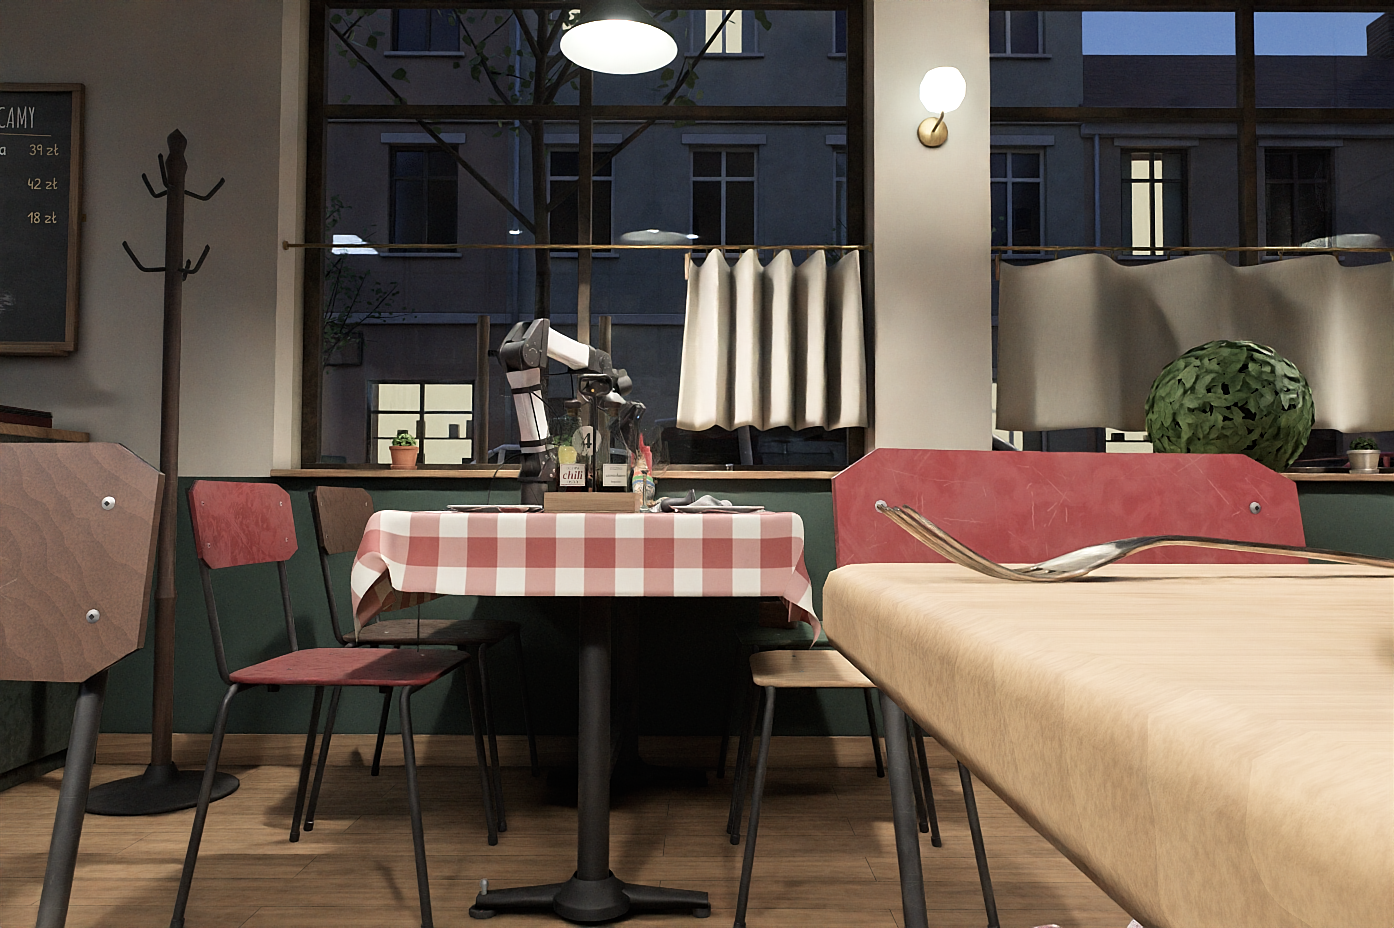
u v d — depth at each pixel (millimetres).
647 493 2462
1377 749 81
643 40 2436
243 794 2617
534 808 2507
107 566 707
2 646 704
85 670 692
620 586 1712
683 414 3047
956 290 2973
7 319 2961
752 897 1943
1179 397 2579
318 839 2268
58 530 719
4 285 2965
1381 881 69
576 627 2935
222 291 2975
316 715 2243
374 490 2951
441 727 2924
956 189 2985
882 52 3002
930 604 210
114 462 724
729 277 3124
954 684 171
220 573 2942
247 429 2959
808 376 2978
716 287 2908
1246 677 115
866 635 251
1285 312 3005
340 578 2941
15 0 3011
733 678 2788
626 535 1715
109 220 2984
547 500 1775
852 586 282
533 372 2303
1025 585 249
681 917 1847
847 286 2954
